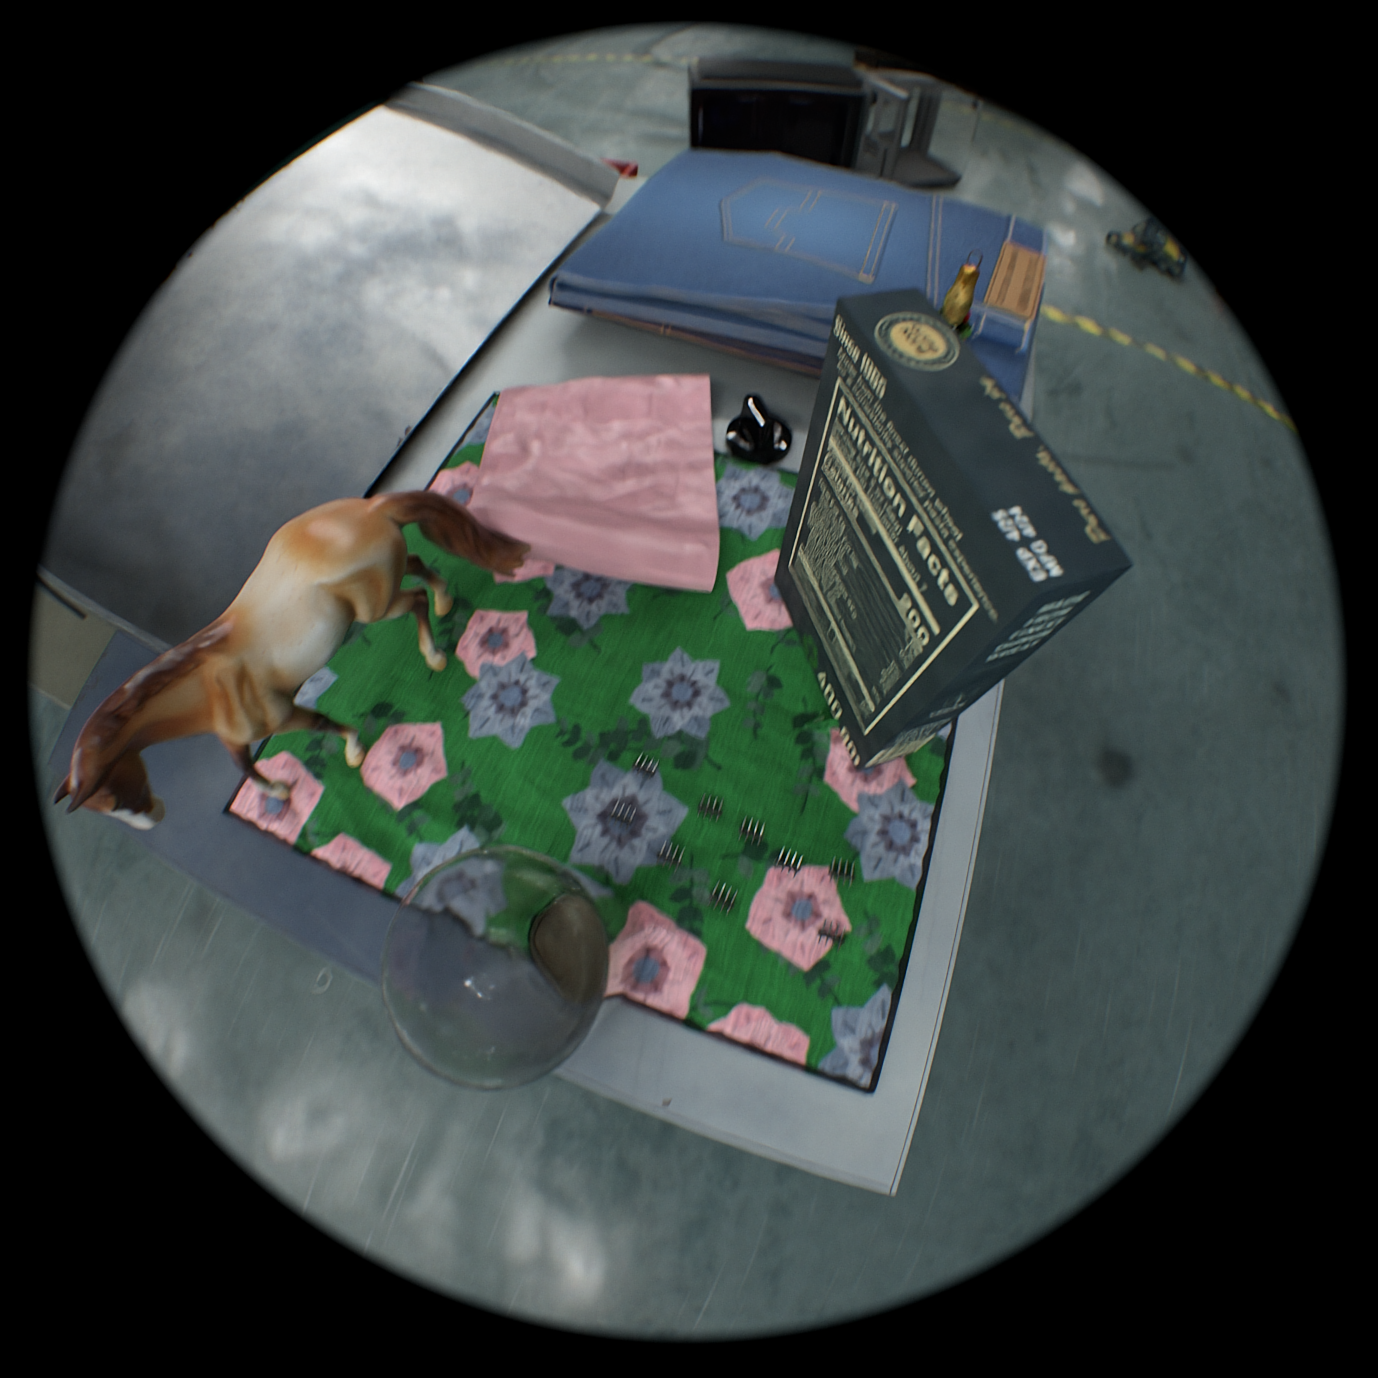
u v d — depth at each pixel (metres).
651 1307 0.632
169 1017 0.768
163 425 0.346
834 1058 0.265
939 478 0.177
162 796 0.317
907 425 0.184
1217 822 0.887
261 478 0.367
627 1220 0.684
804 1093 0.260
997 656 0.192
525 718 0.336
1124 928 0.825
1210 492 1.187
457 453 0.422
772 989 0.278
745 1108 0.257
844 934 0.288
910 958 0.284
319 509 0.247
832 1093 0.259
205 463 0.354
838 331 0.207
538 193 0.522
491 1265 0.652
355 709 0.339
